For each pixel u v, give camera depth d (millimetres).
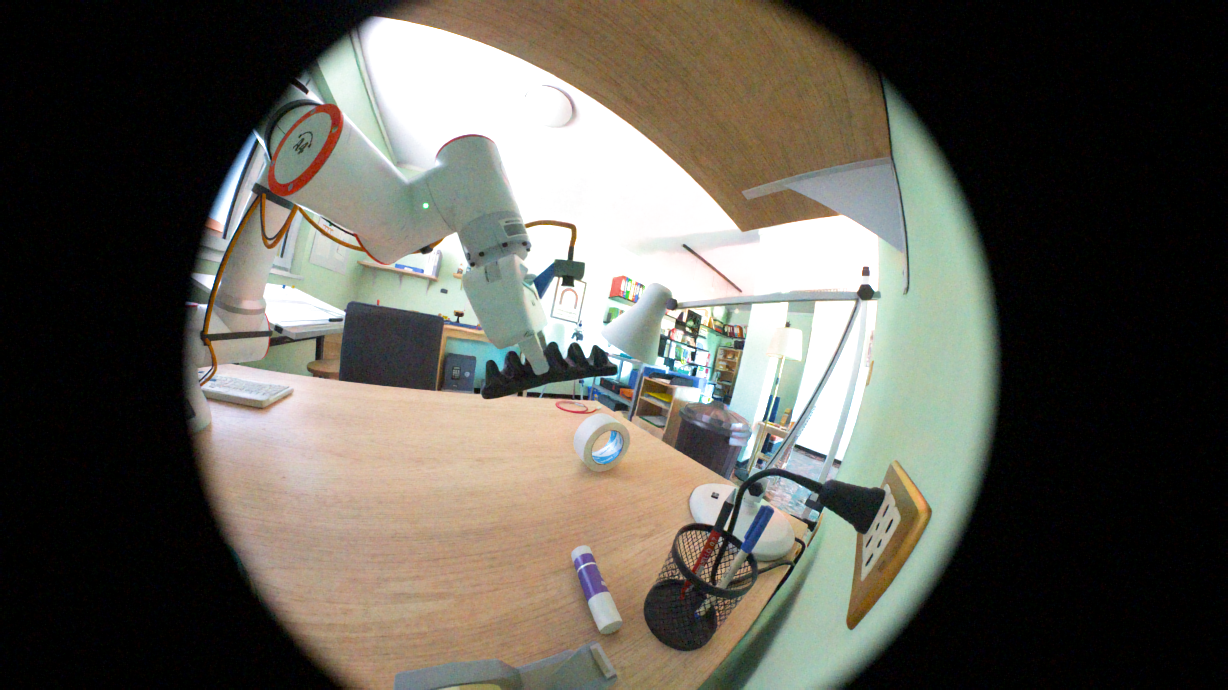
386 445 334
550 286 3222
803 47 73
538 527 269
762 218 367
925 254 81
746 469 2118
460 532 225
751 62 114
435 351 918
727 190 330
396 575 143
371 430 357
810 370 3114
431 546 192
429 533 207
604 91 201
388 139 1446
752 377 2203
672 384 1793
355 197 115
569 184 2255
